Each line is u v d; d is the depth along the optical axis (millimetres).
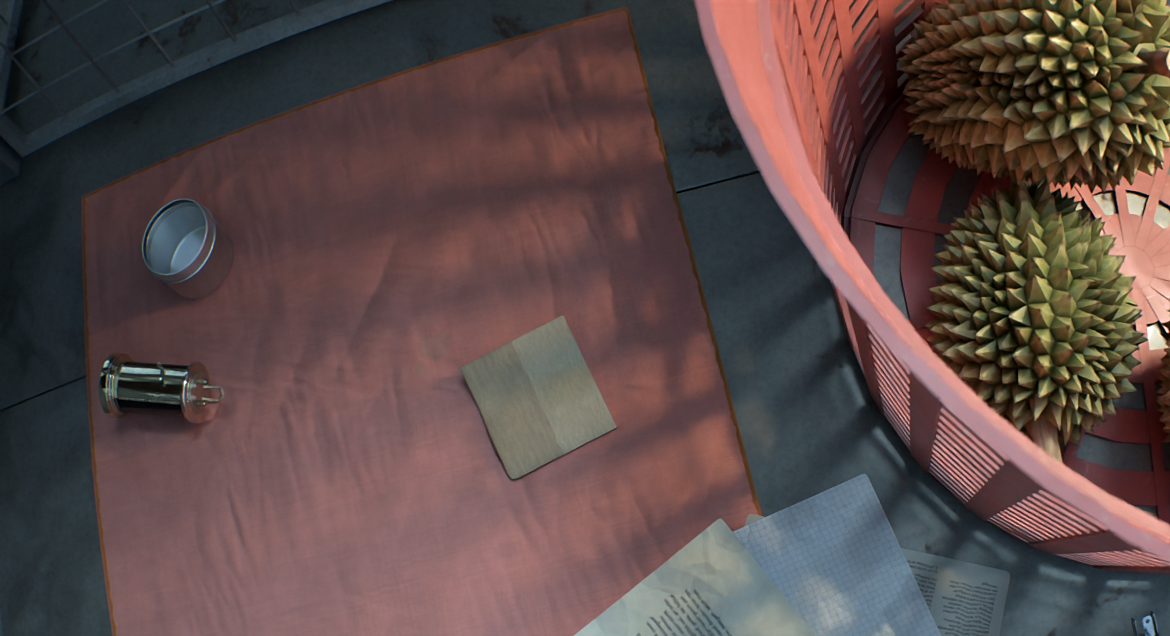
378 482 919
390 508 913
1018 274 794
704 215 979
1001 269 811
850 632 885
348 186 991
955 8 826
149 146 1011
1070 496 426
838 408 933
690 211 980
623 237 973
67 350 955
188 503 914
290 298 962
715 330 951
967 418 434
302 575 898
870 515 909
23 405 941
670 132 1000
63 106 1031
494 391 932
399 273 967
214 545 905
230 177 997
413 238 975
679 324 952
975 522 908
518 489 917
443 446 926
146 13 1058
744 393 937
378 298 961
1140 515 510
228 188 994
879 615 888
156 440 929
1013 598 892
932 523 908
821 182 837
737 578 895
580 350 947
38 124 1027
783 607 889
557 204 982
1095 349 788
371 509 913
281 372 944
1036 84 773
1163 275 957
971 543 904
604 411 927
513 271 966
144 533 908
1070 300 774
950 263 861
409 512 912
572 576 898
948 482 860
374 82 1020
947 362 843
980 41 779
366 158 998
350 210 984
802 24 707
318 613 890
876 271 964
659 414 932
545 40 1027
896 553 900
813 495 915
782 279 963
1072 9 741
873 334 657
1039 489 587
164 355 950
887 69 947
